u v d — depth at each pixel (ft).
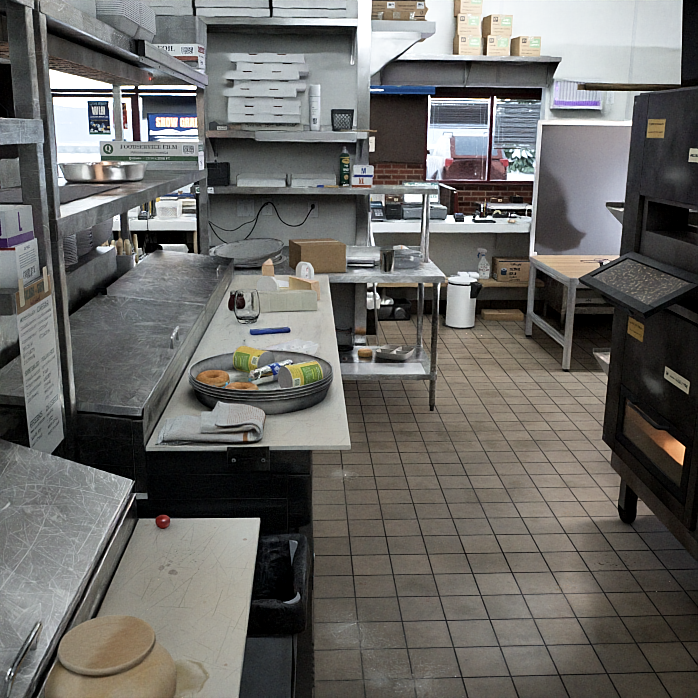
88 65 8.150
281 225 17.965
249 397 6.868
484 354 20.983
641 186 10.441
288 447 6.308
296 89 16.275
